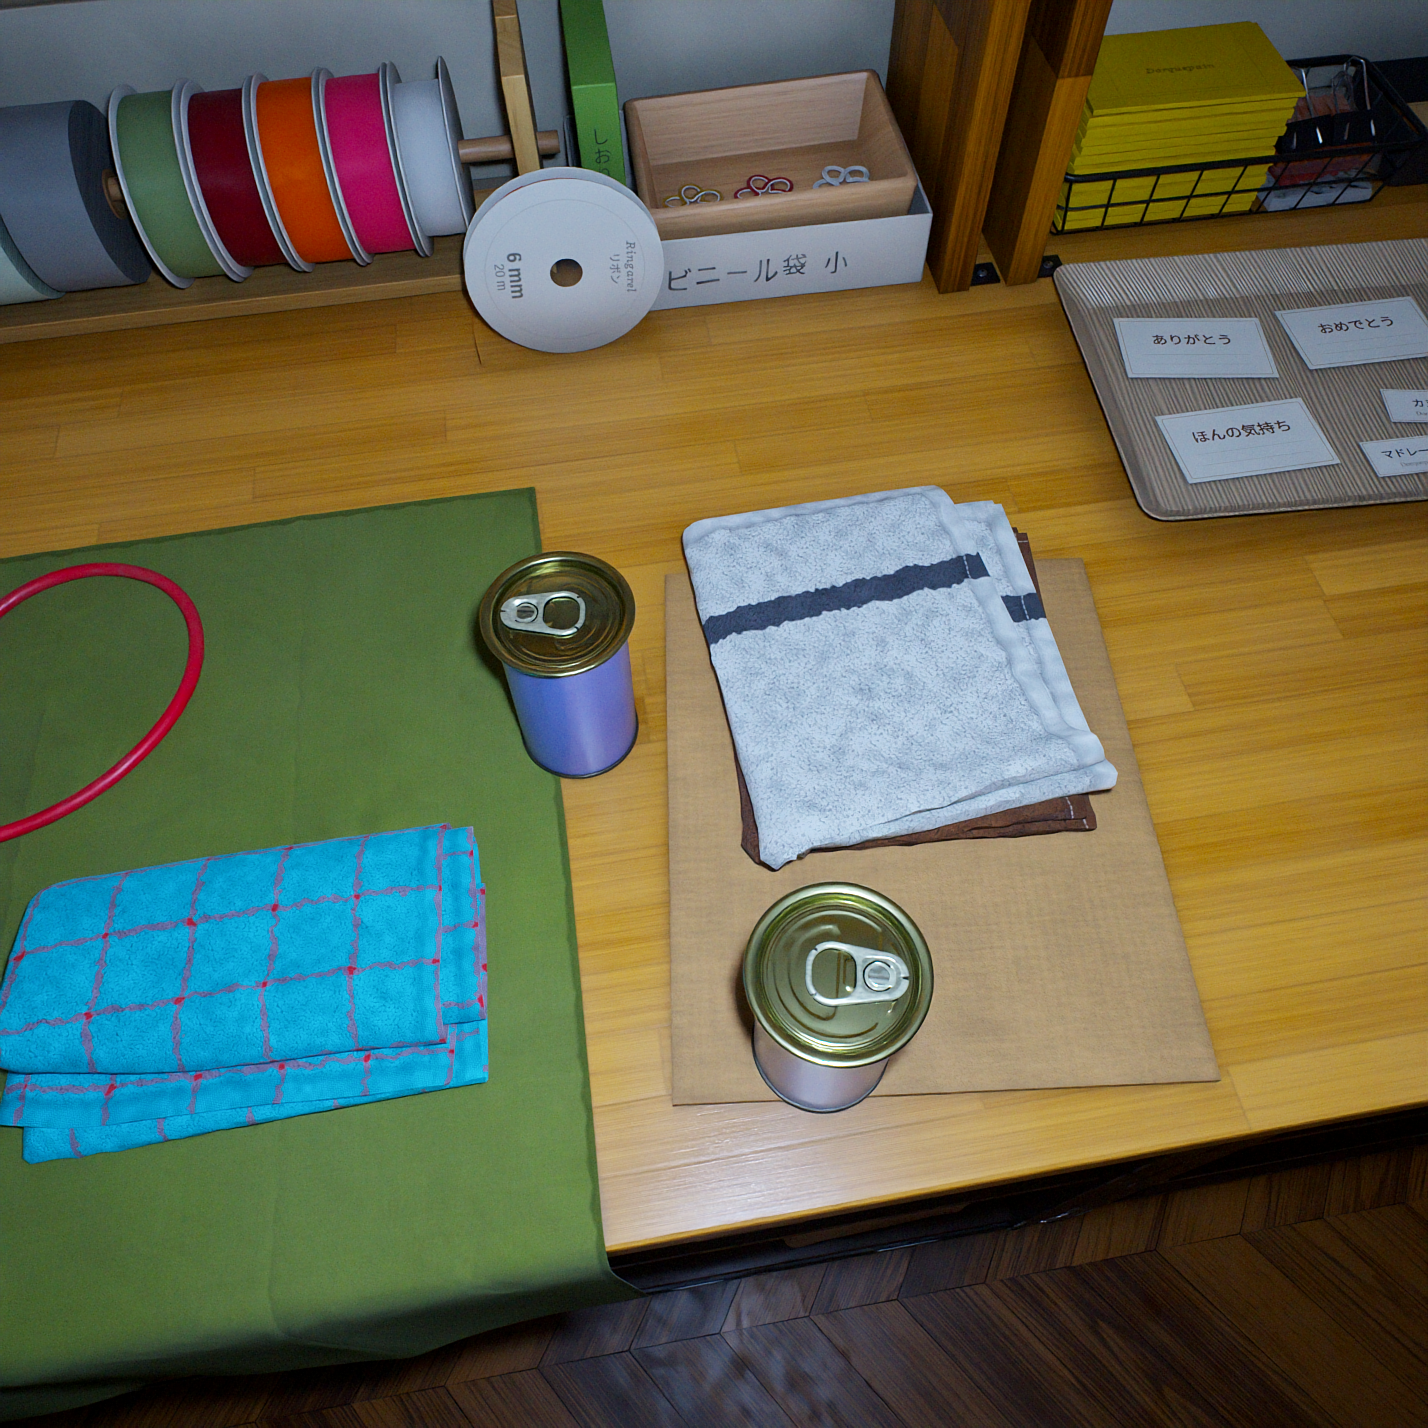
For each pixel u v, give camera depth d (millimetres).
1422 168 692
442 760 494
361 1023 408
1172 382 611
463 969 419
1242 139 642
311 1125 414
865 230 625
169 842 475
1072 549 554
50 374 629
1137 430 592
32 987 409
